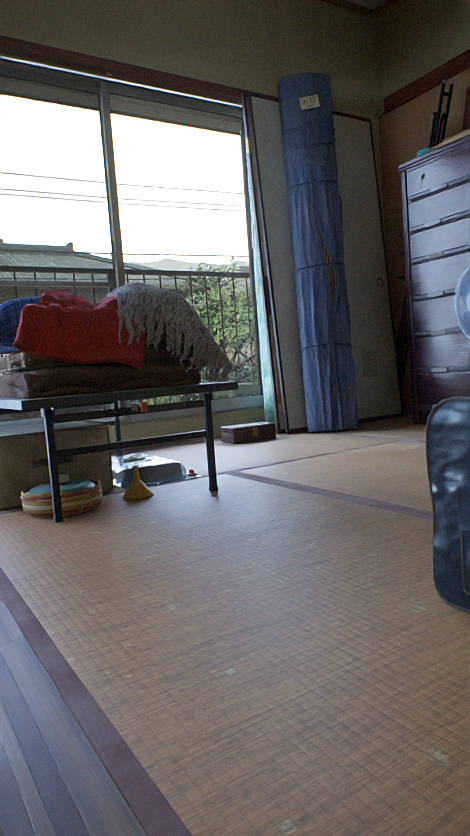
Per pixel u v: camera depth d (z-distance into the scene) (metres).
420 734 0.550
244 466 2.121
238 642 0.761
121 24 2.675
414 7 3.242
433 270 2.804
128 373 1.617
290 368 3.032
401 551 1.070
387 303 3.427
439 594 0.826
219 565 1.067
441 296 2.781
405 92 3.328
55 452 1.473
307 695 0.628
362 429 2.974
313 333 2.937
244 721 0.590
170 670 0.702
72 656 0.757
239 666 0.700
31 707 0.644
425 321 2.876
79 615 0.887
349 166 3.321
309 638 0.758
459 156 2.620
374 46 3.505
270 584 0.955
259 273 3.172
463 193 2.622
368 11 3.437
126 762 0.539
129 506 1.606
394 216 3.519
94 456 1.805
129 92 2.808
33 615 0.898
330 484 1.699
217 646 0.755
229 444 2.775
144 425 2.899
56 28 2.522
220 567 1.056
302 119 2.964
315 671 0.676
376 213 3.415
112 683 0.682
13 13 2.429
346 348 2.954
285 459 2.210
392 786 0.486
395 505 1.400
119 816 0.474
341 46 3.369
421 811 0.457
